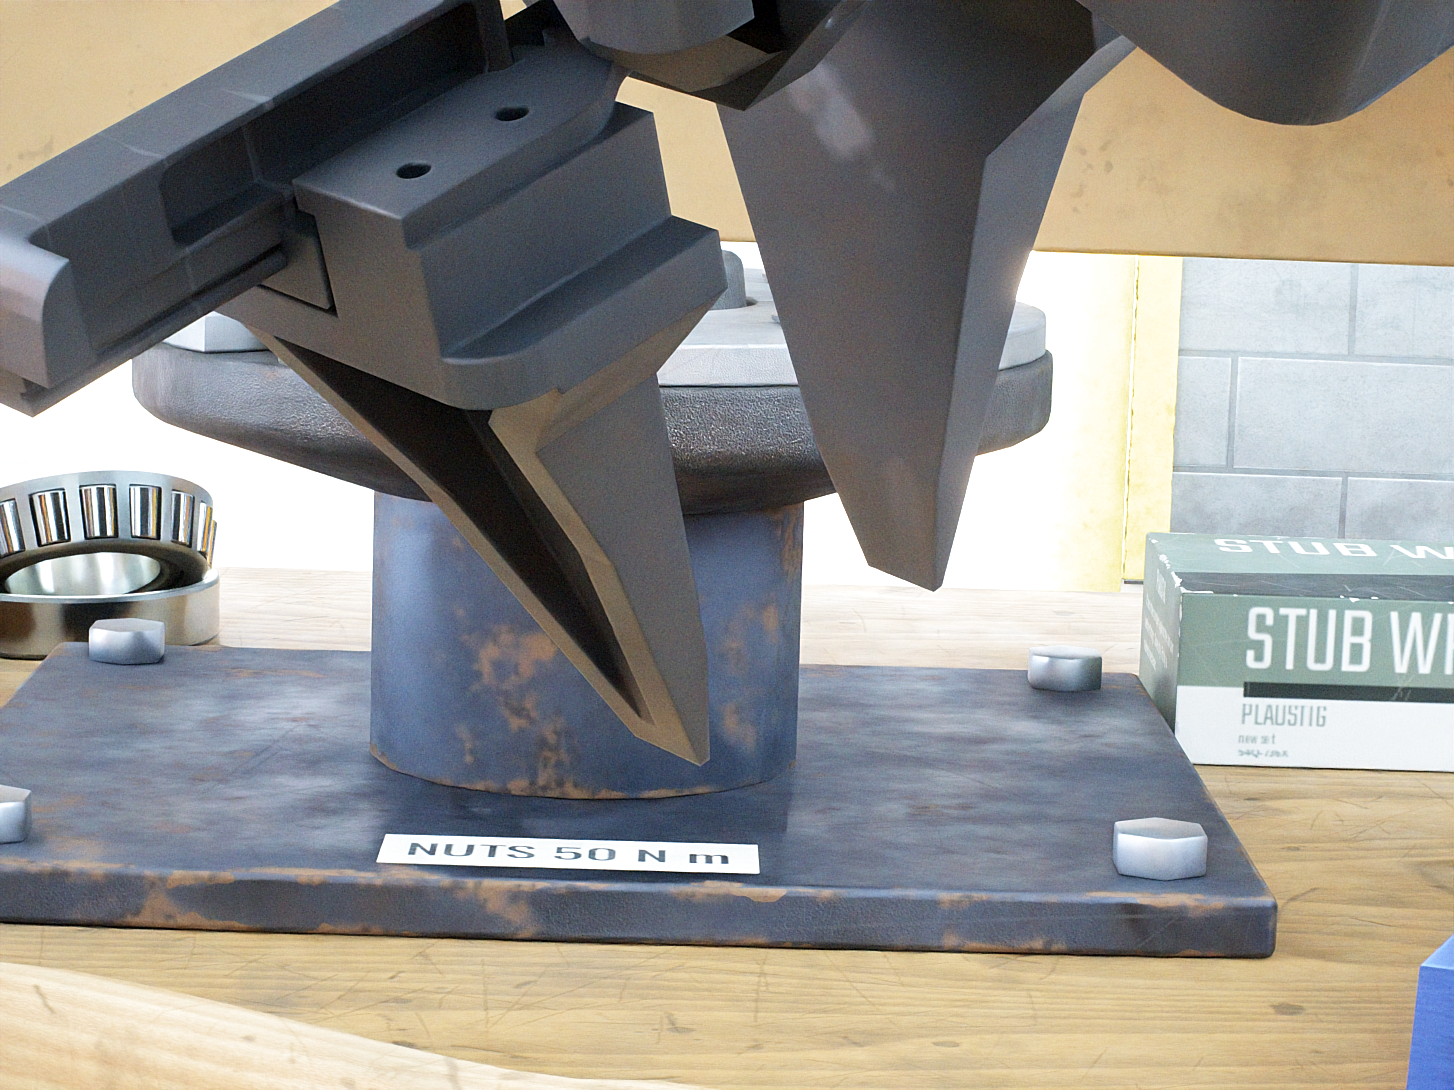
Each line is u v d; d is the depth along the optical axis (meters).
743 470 0.681
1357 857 0.756
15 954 0.651
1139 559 6.427
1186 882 0.681
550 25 0.353
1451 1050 0.585
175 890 0.669
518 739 0.734
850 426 0.413
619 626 0.379
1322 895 0.723
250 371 0.693
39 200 0.315
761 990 0.645
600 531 0.362
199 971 0.645
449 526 0.734
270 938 0.668
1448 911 0.713
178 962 0.650
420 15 0.335
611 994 0.640
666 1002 0.636
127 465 7.532
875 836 0.711
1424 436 6.403
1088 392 6.047
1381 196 1.030
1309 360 6.380
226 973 0.644
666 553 0.372
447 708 0.740
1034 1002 0.642
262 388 0.692
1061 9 0.367
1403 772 0.839
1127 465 6.401
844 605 1.038
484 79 0.337
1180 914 0.672
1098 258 6.013
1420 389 6.389
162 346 0.721
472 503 0.383
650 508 0.367
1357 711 0.837
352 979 0.643
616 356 0.330
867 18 0.388
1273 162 1.029
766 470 0.682
